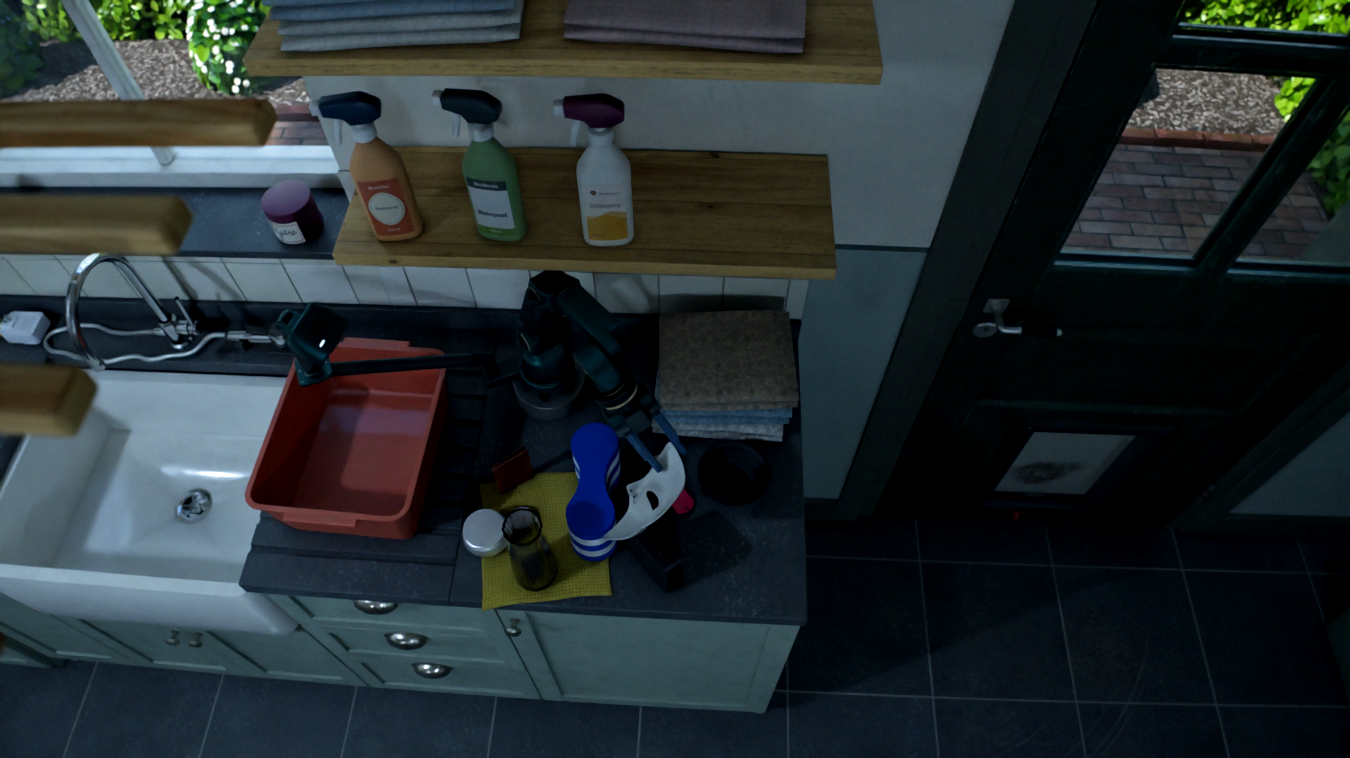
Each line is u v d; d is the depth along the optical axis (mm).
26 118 439
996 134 1395
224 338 1946
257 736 2341
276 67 1077
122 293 1925
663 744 2313
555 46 1063
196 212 1817
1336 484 2320
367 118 1198
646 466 1733
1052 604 2491
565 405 1775
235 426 2080
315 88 1424
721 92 1386
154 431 2129
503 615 1702
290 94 3805
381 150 1251
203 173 1829
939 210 1569
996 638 2443
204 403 1999
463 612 1729
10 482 1807
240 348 1906
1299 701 2309
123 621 1970
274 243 1760
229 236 1775
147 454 2099
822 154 1480
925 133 1425
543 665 1993
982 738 2295
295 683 2421
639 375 1862
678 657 1895
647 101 1411
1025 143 1425
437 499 1719
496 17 1042
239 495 2032
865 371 2011
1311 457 2207
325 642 1969
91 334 1963
